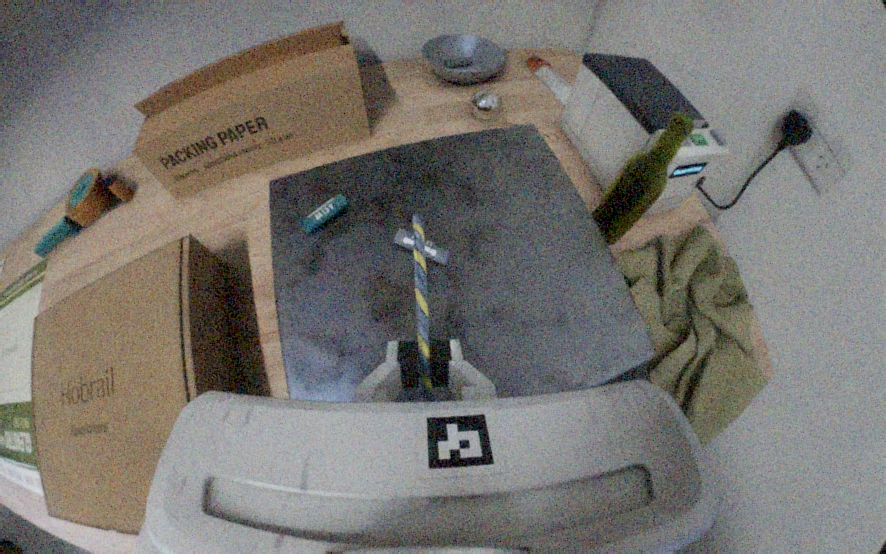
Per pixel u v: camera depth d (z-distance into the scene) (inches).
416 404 4.40
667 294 11.43
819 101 5.12
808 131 6.24
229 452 3.51
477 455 3.56
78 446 7.34
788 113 7.12
